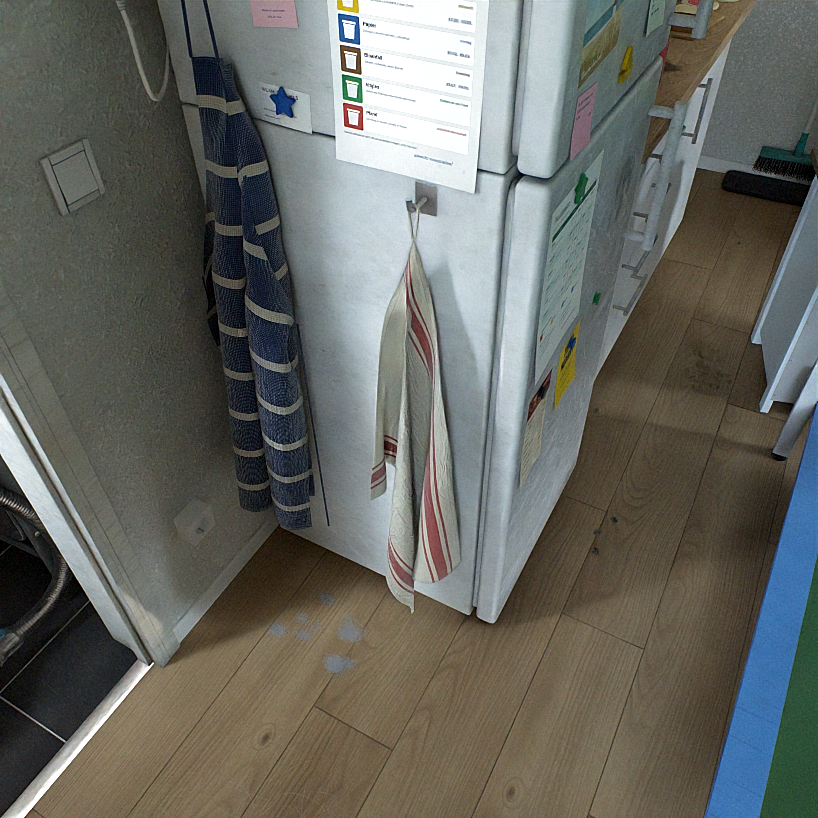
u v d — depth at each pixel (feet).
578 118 2.866
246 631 5.390
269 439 4.222
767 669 4.327
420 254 3.385
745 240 9.275
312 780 4.627
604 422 6.928
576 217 3.384
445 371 3.802
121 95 3.357
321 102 3.123
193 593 5.315
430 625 5.405
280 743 4.798
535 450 4.375
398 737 4.815
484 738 4.802
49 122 3.082
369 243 3.498
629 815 4.455
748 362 7.536
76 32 3.057
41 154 3.098
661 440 6.747
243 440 4.349
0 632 5.000
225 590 5.647
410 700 4.995
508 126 2.781
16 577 5.760
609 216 4.064
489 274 3.262
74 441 3.736
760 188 10.256
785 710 2.126
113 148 3.414
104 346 3.768
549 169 2.811
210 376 4.645
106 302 3.683
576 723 4.866
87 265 3.503
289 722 4.897
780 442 6.413
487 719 4.893
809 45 9.183
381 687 5.065
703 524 6.043
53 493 3.846
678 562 5.776
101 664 5.217
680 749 4.734
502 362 3.566
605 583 5.646
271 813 4.491
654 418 6.959
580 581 5.662
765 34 9.338
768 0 9.099
